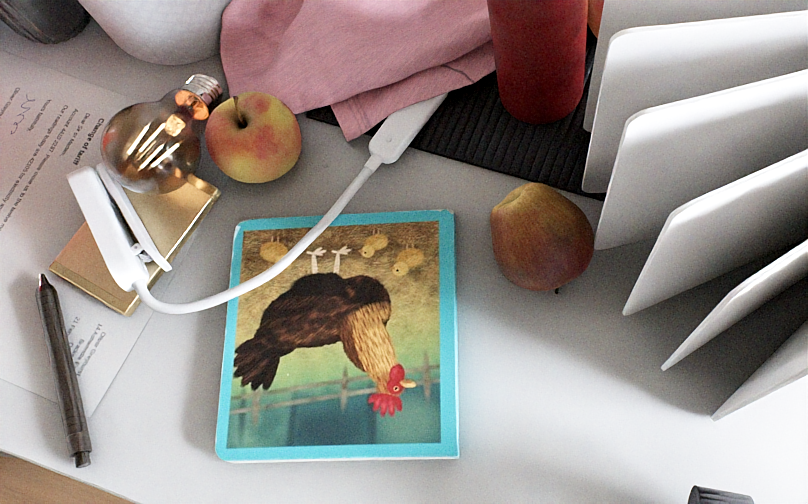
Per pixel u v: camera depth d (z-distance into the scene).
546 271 0.520
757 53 0.409
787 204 0.434
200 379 0.579
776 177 0.374
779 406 0.522
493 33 0.525
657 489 0.516
